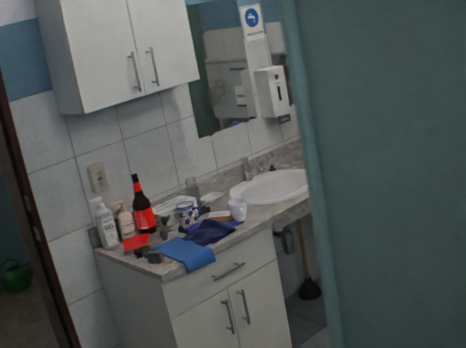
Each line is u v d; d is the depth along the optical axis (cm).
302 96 98.1
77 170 255.4
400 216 93.4
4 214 435.8
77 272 259.7
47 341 353.3
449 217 86.5
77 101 230.1
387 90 87.3
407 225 92.9
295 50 95.9
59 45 226.8
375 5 83.6
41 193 244.6
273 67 318.0
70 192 254.0
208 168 305.9
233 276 253.1
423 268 93.2
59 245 252.5
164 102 283.3
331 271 108.0
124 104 268.4
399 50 83.4
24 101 235.1
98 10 228.0
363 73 89.5
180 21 255.7
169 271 226.9
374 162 93.7
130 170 274.2
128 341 270.7
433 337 96.0
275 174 316.4
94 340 268.4
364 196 97.6
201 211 280.7
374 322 105.2
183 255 237.4
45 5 225.5
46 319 382.6
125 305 258.4
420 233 91.5
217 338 250.3
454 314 91.3
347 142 96.4
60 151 248.9
